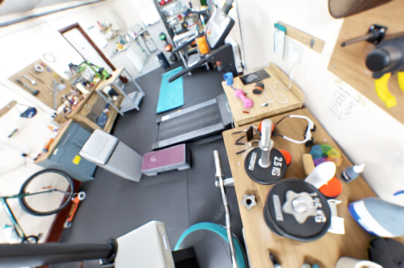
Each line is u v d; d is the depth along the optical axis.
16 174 1.618
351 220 0.406
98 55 3.821
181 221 1.413
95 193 2.109
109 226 1.666
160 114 2.698
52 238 1.746
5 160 1.552
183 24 2.448
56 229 1.825
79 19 3.279
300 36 0.610
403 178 0.354
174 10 5.096
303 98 0.716
